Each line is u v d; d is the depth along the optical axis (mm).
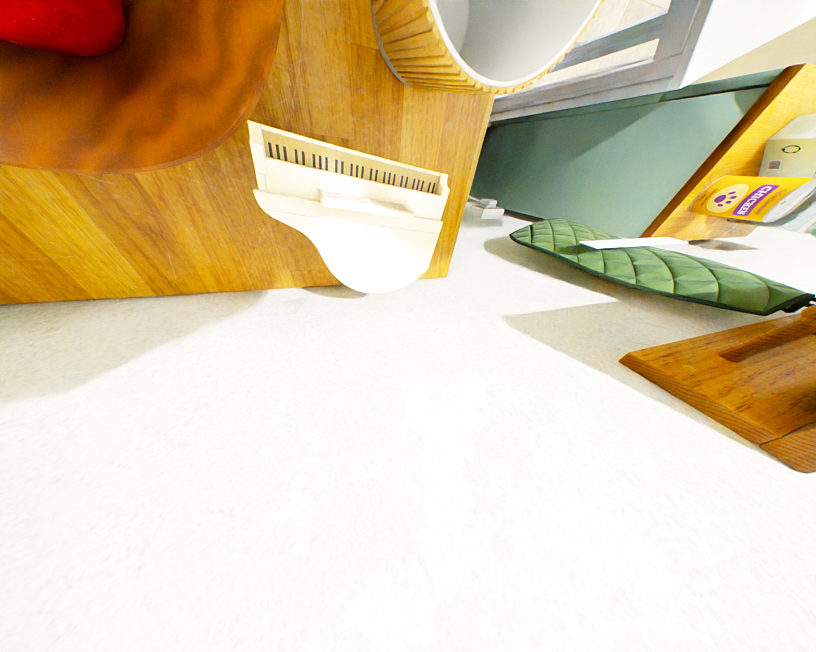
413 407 159
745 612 101
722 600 102
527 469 134
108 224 194
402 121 209
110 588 91
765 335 196
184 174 188
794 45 925
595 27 924
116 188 183
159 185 188
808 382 197
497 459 136
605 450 148
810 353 232
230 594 91
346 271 201
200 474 119
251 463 124
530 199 825
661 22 578
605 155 620
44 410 141
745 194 463
